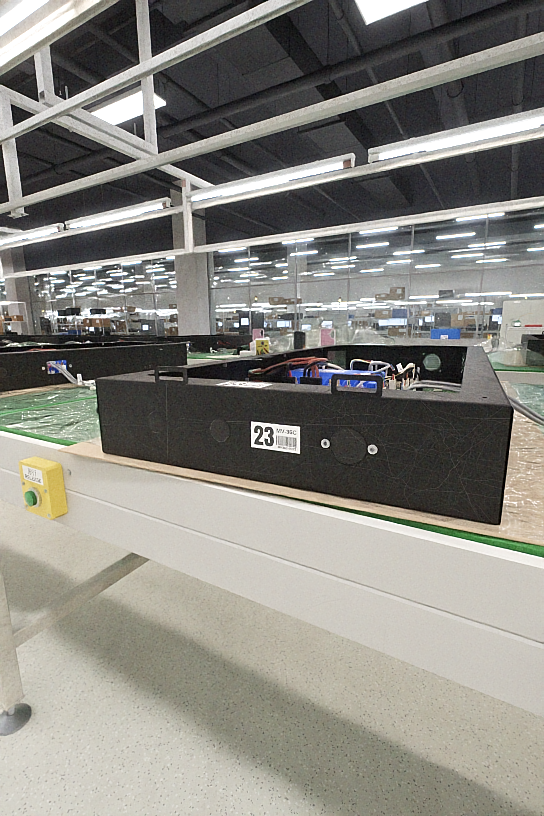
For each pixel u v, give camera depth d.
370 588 0.356
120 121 4.189
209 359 2.134
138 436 0.480
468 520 0.329
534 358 1.551
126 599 1.432
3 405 0.871
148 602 1.415
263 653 1.188
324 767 0.879
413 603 0.337
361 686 1.076
